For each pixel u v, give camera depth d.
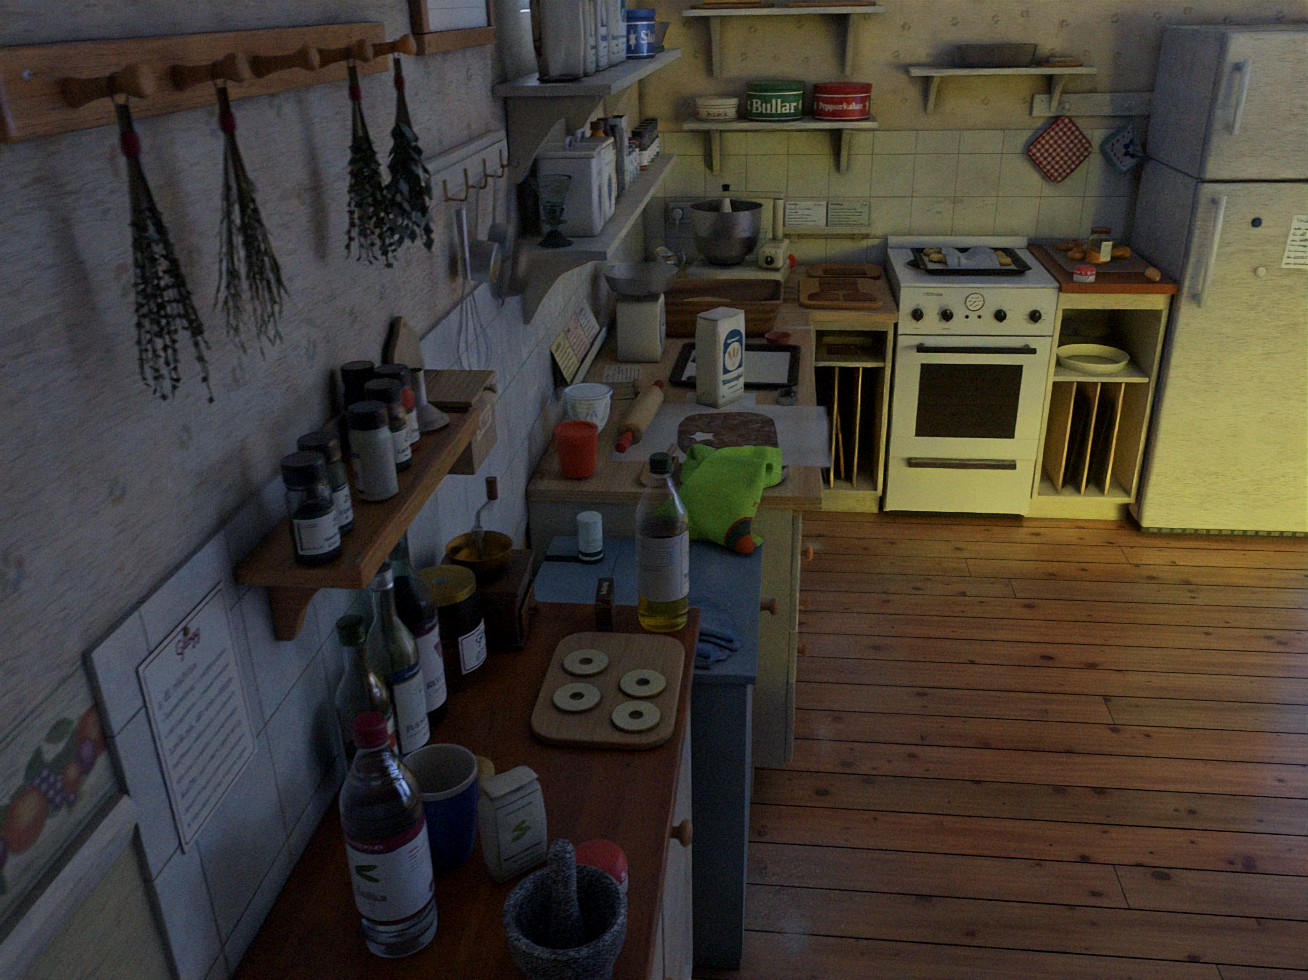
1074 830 2.463
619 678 1.519
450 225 1.759
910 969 2.122
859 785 2.618
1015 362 3.610
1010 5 3.709
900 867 2.370
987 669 3.053
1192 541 3.730
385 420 1.173
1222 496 3.667
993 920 2.230
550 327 2.509
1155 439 3.624
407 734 1.349
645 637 1.615
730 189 4.053
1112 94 3.768
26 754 0.788
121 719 0.889
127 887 0.917
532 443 2.357
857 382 3.814
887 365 3.683
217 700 1.038
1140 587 3.452
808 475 2.329
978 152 3.904
